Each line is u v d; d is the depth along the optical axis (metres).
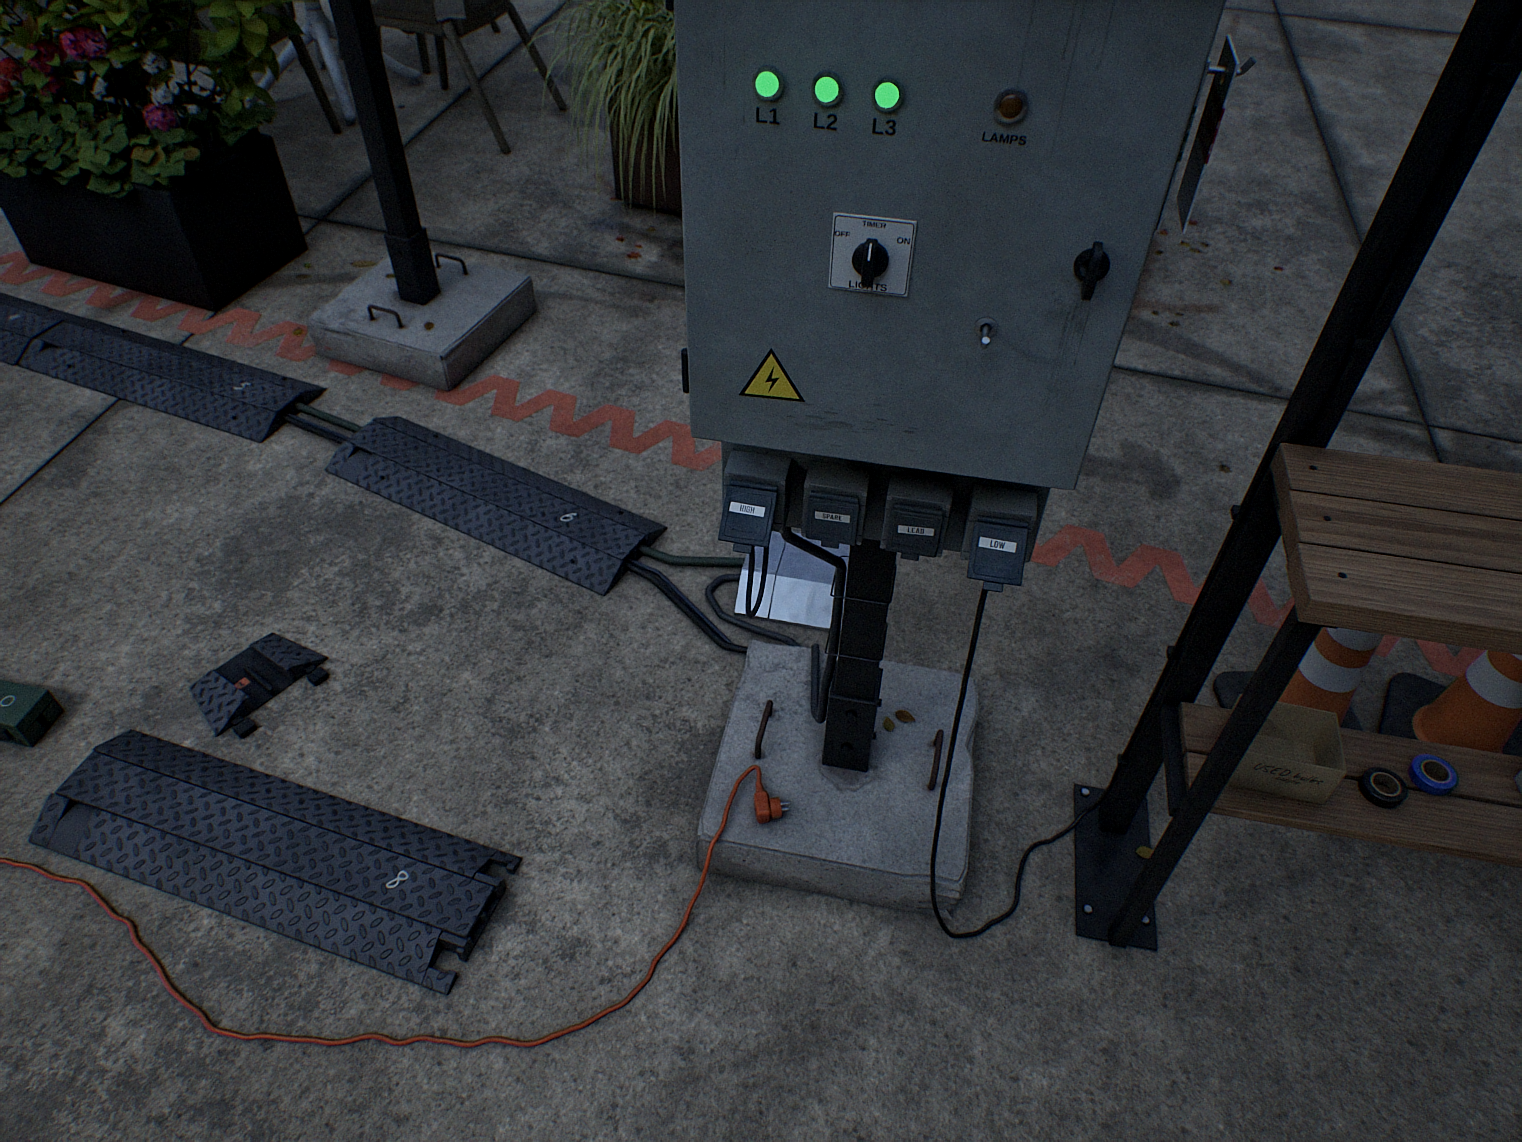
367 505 2.607
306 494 2.633
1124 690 2.226
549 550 2.465
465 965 1.784
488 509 2.541
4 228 3.580
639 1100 1.636
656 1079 1.658
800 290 0.992
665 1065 1.673
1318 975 1.793
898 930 1.839
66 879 1.877
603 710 2.169
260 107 3.165
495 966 1.784
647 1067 1.671
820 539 1.338
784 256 0.970
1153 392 2.995
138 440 2.776
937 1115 1.626
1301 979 1.787
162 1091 1.635
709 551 2.508
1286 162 4.099
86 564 2.448
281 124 4.220
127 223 3.097
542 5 5.291
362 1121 1.609
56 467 2.694
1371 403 2.972
